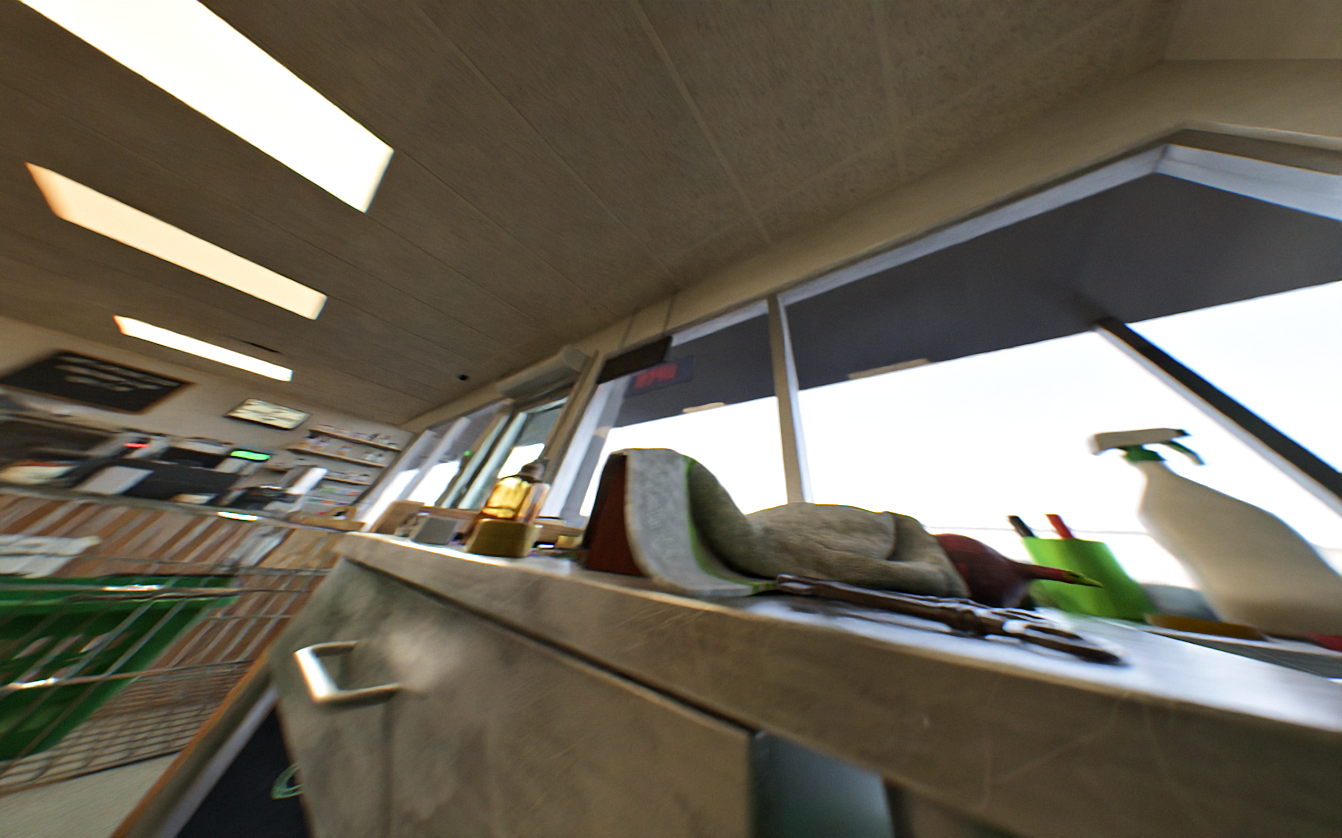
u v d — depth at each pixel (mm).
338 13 1062
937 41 992
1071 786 61
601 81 1154
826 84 1104
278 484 2661
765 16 980
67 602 441
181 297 2614
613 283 2026
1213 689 69
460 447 2712
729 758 94
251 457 1661
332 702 179
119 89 1321
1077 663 82
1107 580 346
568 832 104
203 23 1111
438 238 1842
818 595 143
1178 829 54
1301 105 670
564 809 109
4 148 1596
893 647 87
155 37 1157
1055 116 1091
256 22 1100
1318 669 178
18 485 409
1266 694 70
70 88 1335
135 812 334
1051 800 62
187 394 2682
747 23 996
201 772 324
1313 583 283
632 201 1540
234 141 1464
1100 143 905
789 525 280
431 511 573
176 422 2597
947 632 111
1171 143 806
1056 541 384
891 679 83
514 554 271
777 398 990
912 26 970
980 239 1686
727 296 1600
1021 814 62
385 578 312
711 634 114
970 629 110
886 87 1093
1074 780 62
